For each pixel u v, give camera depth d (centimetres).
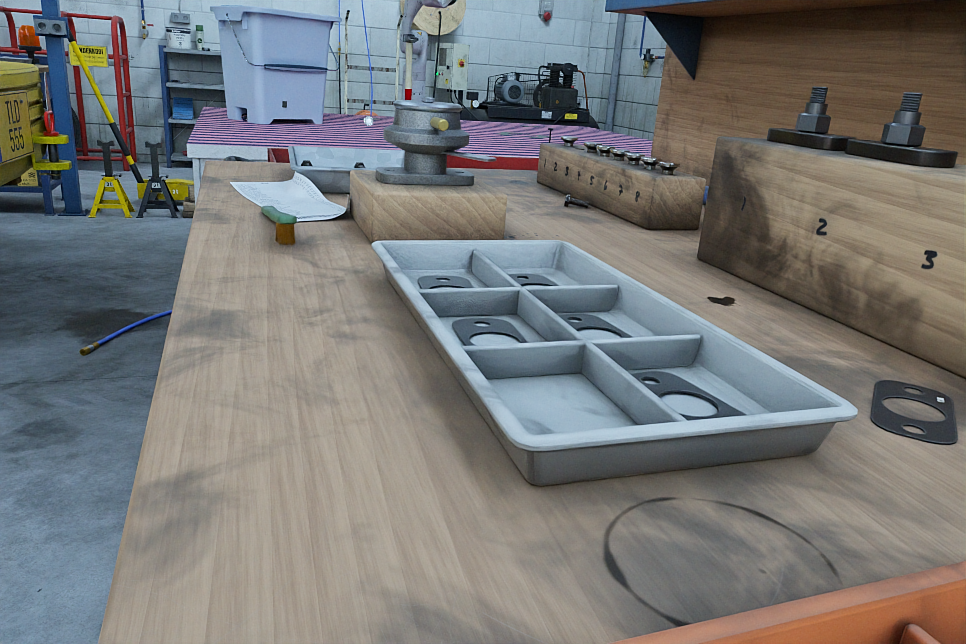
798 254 52.4
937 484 29.3
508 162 167.4
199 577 21.1
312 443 28.8
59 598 142.1
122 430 205.3
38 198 489.3
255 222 65.5
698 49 105.8
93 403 219.3
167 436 28.5
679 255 65.2
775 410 33.0
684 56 105.5
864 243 46.8
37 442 196.0
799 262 52.3
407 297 40.4
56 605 140.3
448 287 49.5
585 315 45.2
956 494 28.7
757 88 94.5
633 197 77.4
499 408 27.3
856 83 79.5
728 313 49.5
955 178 40.9
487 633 19.8
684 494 27.2
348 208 71.6
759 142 57.0
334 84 702.8
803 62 86.7
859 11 78.7
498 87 714.9
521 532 24.3
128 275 342.2
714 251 61.6
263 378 34.3
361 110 701.2
